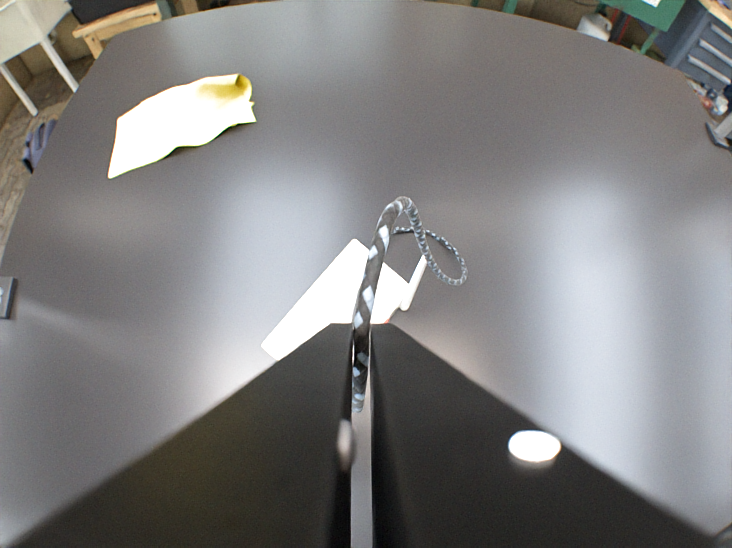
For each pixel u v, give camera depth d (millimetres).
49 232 369
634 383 330
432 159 420
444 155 423
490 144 435
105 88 472
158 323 337
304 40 504
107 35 1207
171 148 405
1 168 1334
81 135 431
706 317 362
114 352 322
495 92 474
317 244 375
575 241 390
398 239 380
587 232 396
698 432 305
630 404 322
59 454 272
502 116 456
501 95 473
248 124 433
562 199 411
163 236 372
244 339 337
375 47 500
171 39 517
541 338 348
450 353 340
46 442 274
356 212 390
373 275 95
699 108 546
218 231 376
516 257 379
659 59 1591
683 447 299
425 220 390
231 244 371
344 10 544
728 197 450
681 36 1050
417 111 449
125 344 326
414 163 417
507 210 400
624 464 297
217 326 340
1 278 328
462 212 396
